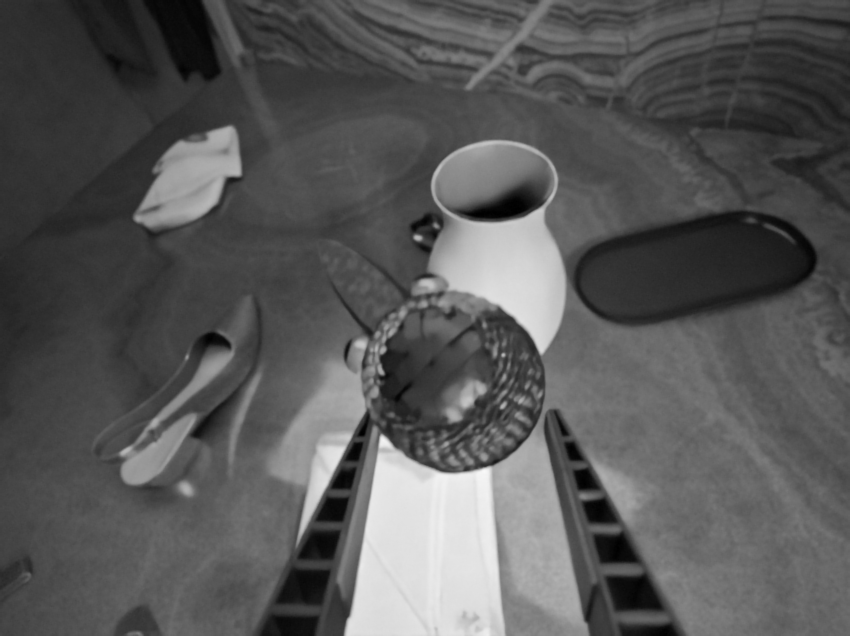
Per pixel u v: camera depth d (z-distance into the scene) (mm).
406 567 405
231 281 678
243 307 607
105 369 614
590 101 808
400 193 744
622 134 764
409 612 397
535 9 729
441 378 138
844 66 617
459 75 877
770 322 540
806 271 567
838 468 444
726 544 419
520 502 461
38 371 625
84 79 2005
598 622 120
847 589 389
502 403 143
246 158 850
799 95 666
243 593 443
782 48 632
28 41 1787
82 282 715
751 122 723
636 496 452
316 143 850
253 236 727
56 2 1832
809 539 414
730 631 383
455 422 139
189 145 847
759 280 570
